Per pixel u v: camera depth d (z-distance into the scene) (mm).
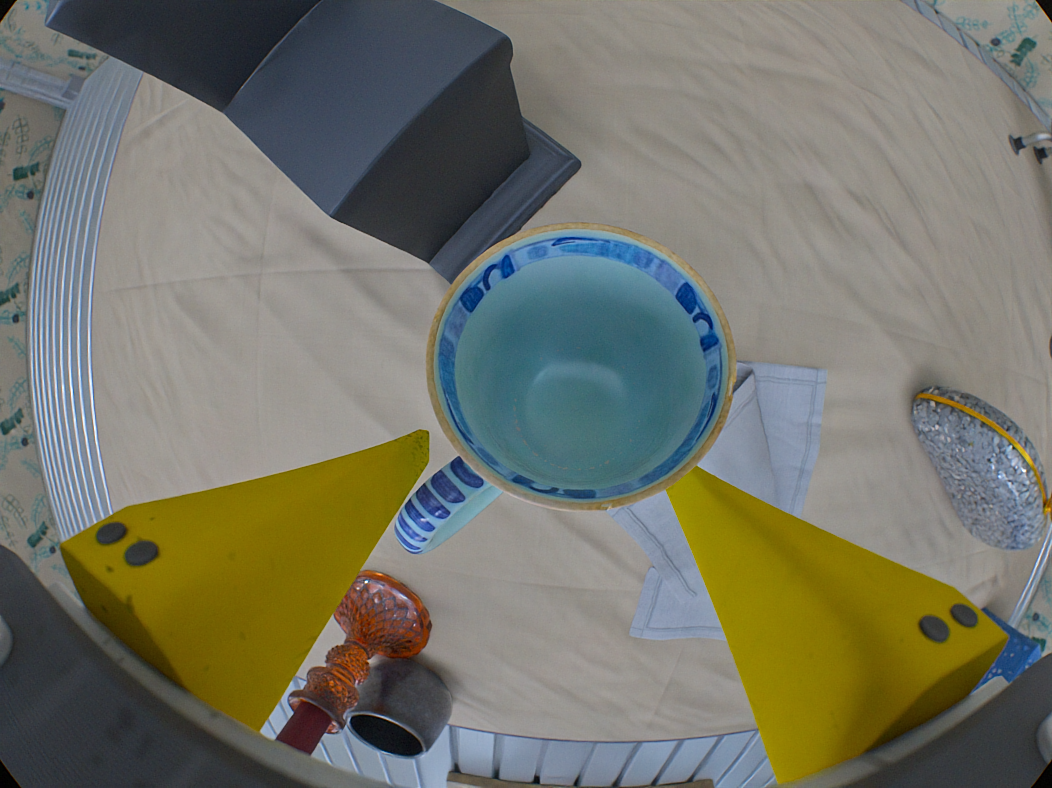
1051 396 166
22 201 224
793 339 206
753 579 51
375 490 73
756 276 203
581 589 241
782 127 185
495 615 251
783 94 180
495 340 123
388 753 209
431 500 84
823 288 199
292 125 104
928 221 177
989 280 171
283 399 244
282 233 227
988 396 186
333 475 61
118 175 237
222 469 260
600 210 208
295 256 229
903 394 200
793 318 204
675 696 250
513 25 192
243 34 81
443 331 97
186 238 236
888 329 195
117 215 243
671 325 107
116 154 234
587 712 260
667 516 227
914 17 131
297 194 223
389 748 214
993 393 184
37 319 291
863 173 181
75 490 317
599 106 197
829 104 176
